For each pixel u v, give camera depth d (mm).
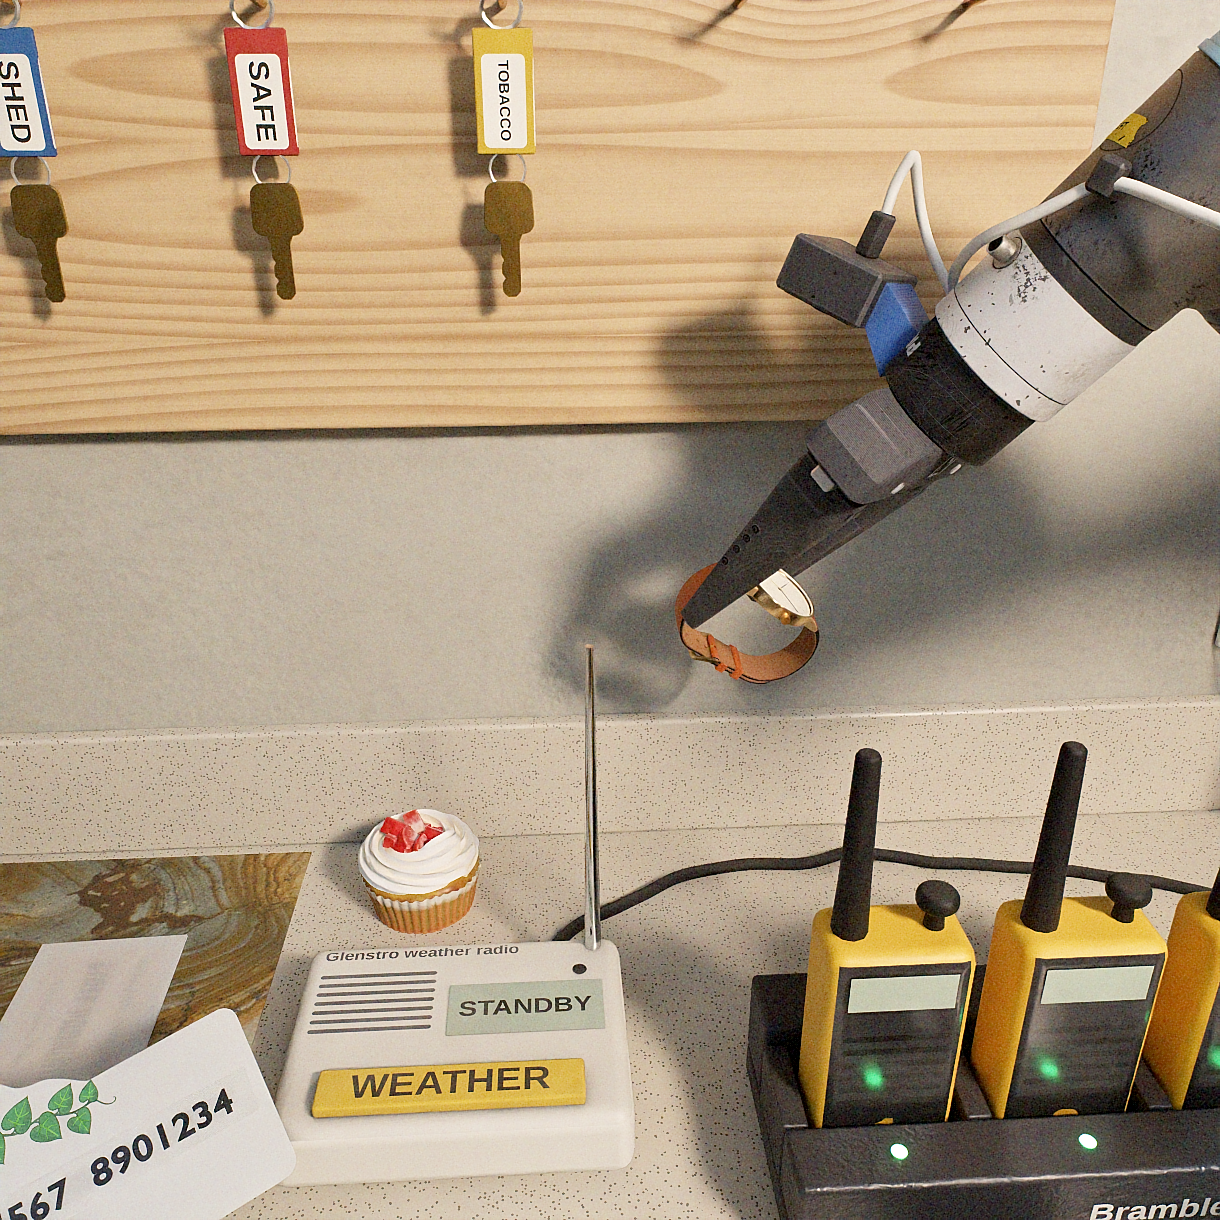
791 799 665
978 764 662
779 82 494
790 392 553
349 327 527
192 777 634
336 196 503
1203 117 342
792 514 436
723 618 626
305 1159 431
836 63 492
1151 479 606
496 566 605
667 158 504
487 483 585
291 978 556
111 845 650
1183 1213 406
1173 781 676
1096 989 398
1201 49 349
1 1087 427
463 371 539
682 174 507
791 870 635
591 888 505
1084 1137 409
